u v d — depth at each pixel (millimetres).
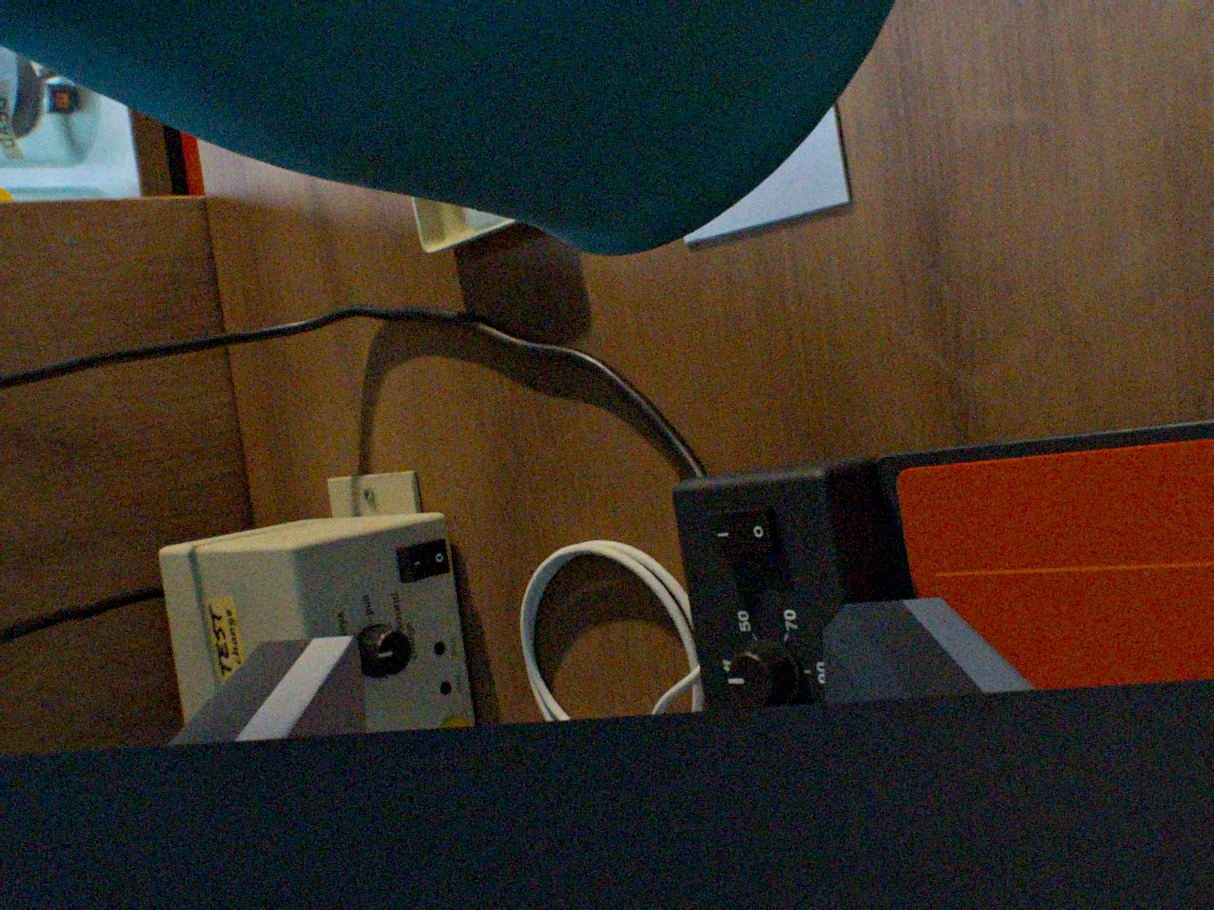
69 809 54
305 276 697
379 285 661
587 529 592
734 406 535
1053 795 50
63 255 697
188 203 742
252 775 56
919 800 50
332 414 696
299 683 108
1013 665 460
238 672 112
